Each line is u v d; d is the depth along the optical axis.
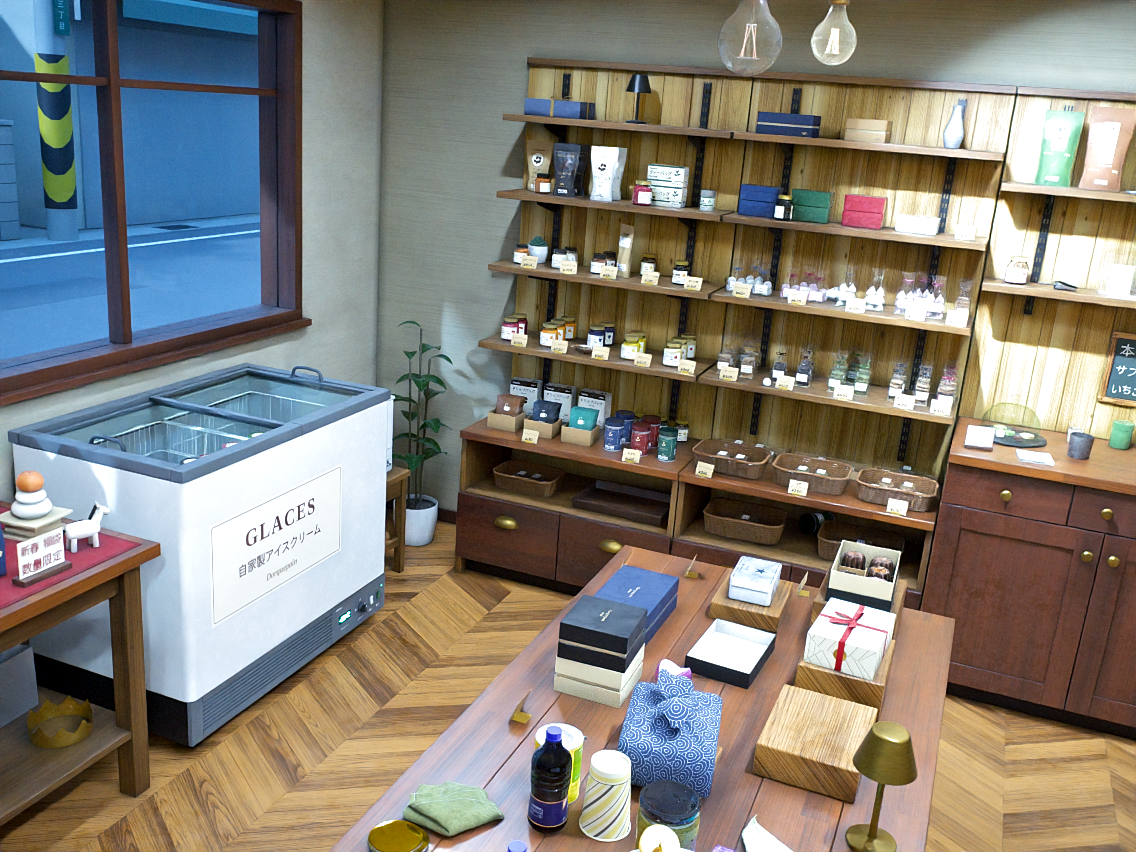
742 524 3.834
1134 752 3.343
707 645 2.209
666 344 3.890
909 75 3.600
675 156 3.944
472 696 3.377
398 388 4.681
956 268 3.669
